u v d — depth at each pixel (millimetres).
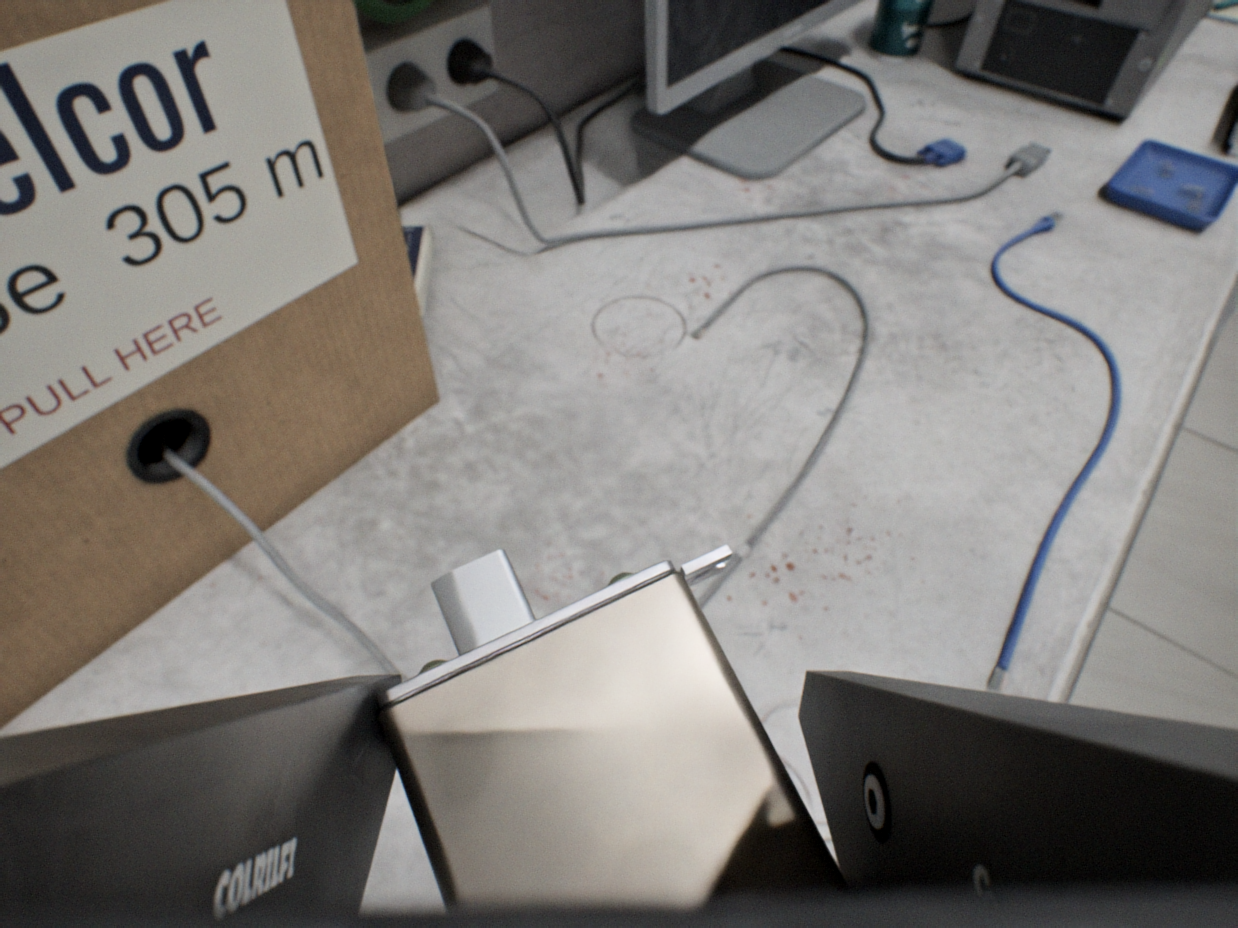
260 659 435
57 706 415
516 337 619
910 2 931
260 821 67
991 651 447
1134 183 788
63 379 346
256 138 363
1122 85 852
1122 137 861
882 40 972
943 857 70
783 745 409
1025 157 789
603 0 836
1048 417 572
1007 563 487
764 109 861
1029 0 859
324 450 499
